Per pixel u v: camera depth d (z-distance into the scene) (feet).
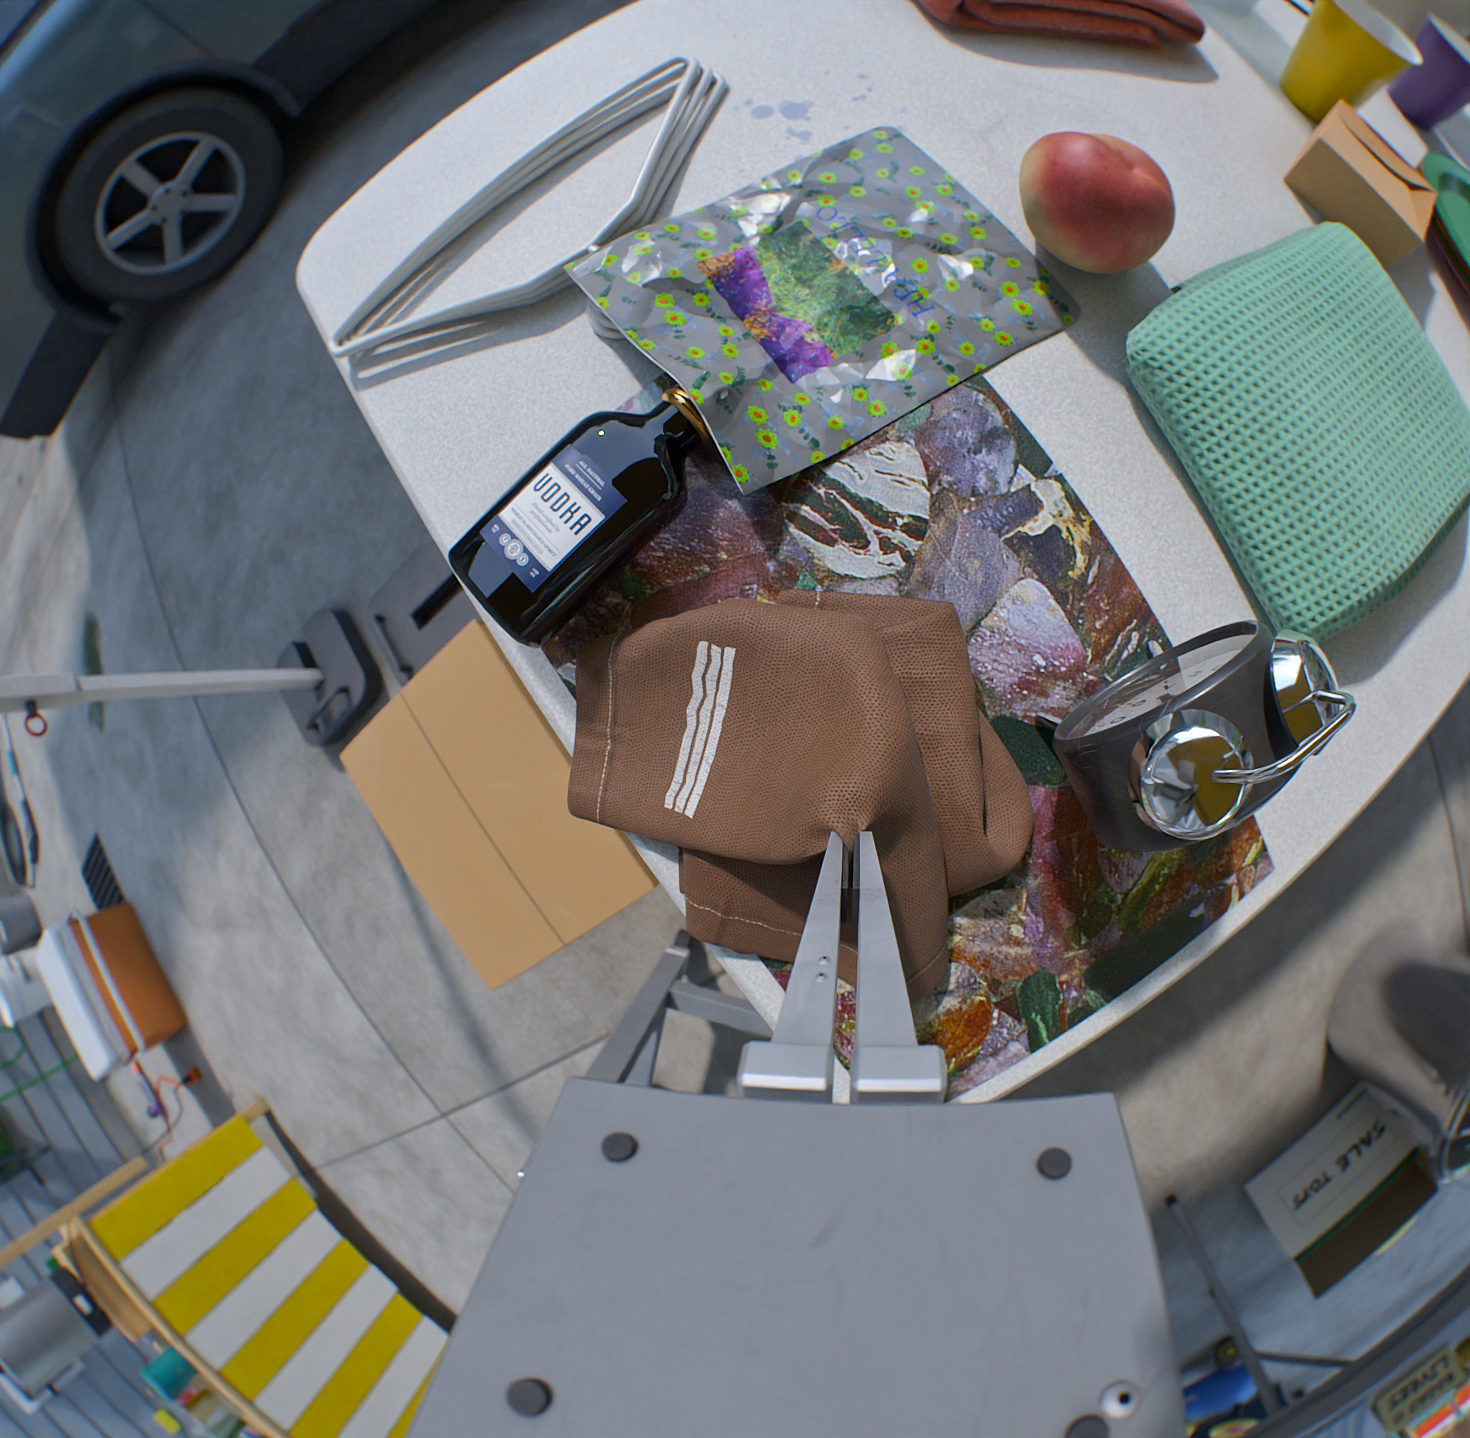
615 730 0.991
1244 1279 3.206
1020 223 0.800
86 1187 4.242
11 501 4.842
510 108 0.907
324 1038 4.261
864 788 0.721
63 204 1.714
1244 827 0.850
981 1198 0.267
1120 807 0.620
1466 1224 2.556
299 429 3.730
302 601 3.840
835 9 0.765
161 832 4.419
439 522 1.021
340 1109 4.355
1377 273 0.508
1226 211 0.705
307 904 4.106
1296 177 0.611
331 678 3.616
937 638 0.838
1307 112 0.561
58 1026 5.350
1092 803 0.670
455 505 1.013
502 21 3.077
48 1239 3.133
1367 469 0.603
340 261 1.008
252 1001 4.400
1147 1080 3.247
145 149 1.927
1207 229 0.725
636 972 3.689
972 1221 0.255
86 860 4.831
